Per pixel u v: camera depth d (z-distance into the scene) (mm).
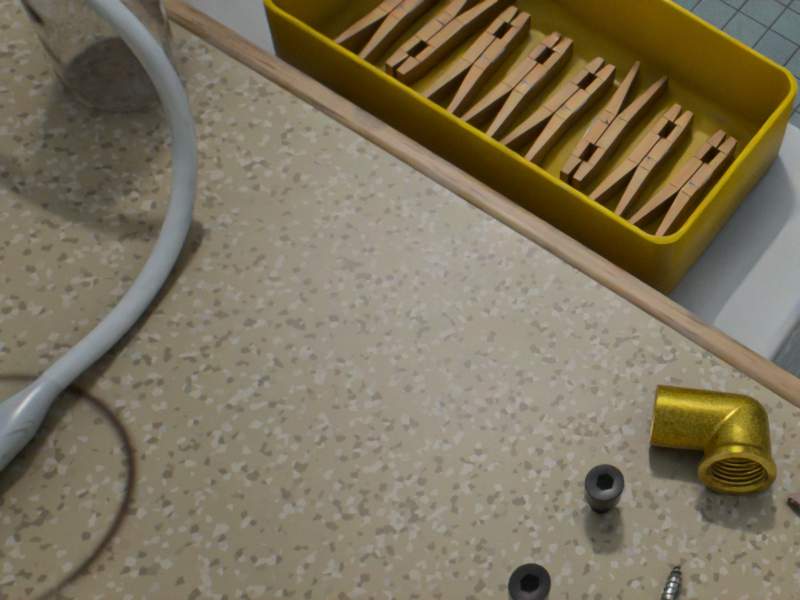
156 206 478
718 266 563
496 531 435
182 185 459
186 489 427
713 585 437
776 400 478
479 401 458
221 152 494
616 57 610
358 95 545
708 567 440
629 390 470
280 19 534
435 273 482
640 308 490
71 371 430
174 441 434
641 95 588
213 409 442
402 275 479
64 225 468
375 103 542
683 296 552
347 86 544
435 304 475
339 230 485
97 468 426
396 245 485
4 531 412
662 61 602
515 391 462
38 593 405
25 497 418
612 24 602
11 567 407
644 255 515
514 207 503
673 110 586
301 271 473
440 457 445
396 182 500
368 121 512
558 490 446
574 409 462
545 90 594
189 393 443
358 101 548
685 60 592
